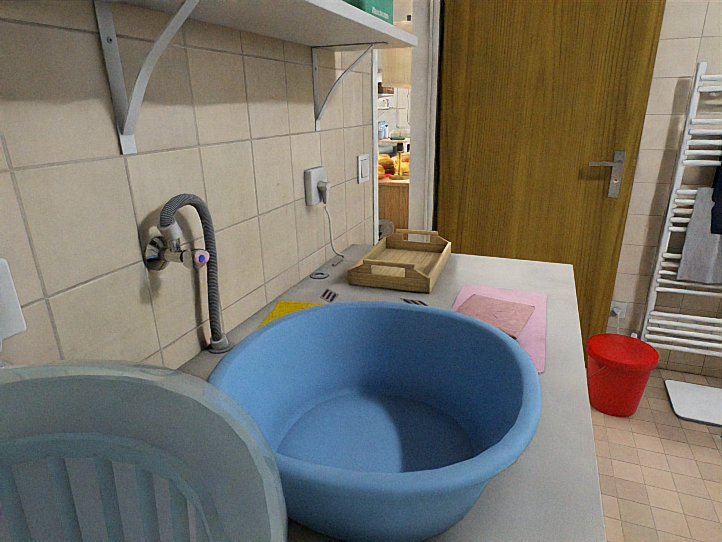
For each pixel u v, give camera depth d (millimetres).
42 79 517
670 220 2058
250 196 910
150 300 700
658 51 1959
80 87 560
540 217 2228
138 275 673
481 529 466
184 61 711
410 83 2386
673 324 2192
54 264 553
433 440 585
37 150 520
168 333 742
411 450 569
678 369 2346
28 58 501
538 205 2214
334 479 363
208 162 786
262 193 948
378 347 685
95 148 587
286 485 414
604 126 2003
